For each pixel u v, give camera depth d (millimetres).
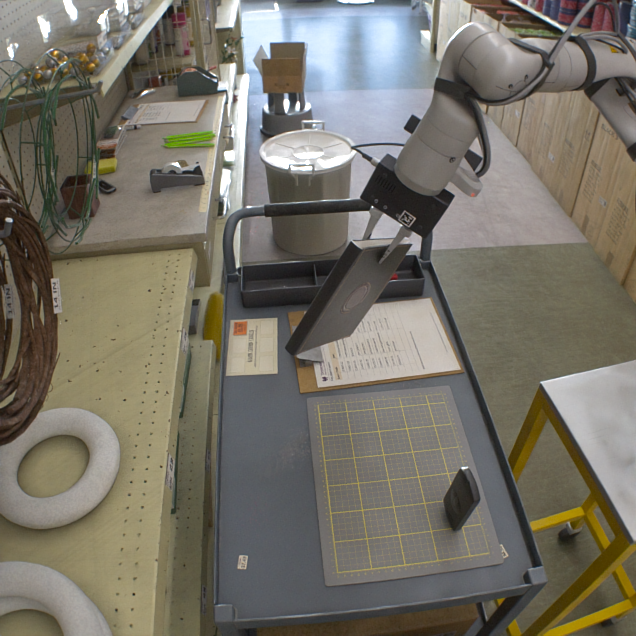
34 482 894
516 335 2363
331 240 2771
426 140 650
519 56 547
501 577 756
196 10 2058
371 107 4296
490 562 772
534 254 2804
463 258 2779
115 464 892
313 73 4965
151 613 735
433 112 632
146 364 1104
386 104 4346
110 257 1381
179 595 1073
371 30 6222
